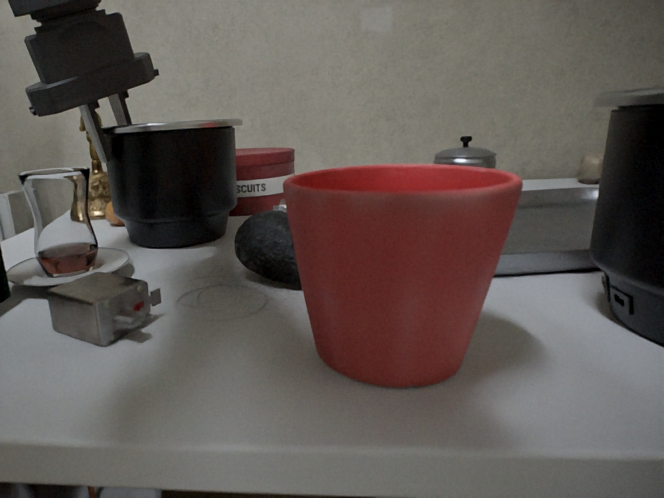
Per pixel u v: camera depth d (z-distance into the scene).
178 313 0.309
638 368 0.212
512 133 0.798
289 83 0.812
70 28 0.362
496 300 0.299
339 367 0.219
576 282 0.321
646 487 0.163
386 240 0.176
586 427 0.175
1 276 0.347
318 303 0.214
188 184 0.441
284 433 0.183
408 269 0.179
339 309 0.202
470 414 0.187
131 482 0.188
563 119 0.782
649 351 0.226
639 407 0.185
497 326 0.263
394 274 0.181
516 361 0.225
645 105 0.215
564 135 0.790
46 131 0.884
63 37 0.365
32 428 0.195
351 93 0.806
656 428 0.172
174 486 0.186
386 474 0.173
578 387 0.201
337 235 0.186
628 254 0.227
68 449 0.186
